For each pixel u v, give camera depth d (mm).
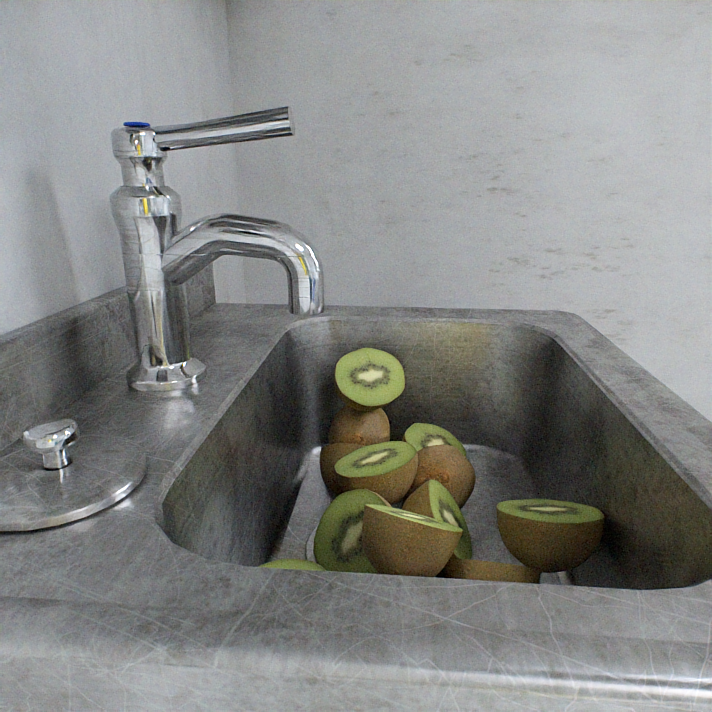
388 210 629
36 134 285
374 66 581
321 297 307
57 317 289
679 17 544
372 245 644
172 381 314
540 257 633
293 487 431
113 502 206
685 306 638
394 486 349
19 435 256
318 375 484
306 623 151
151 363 315
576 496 345
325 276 661
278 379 412
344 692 139
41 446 205
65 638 146
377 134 603
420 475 378
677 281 629
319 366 483
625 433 289
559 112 581
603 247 623
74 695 148
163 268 299
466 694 136
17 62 269
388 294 662
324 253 652
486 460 479
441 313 491
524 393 463
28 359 260
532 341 454
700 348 653
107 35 349
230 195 607
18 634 147
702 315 640
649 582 248
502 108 584
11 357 249
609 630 150
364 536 281
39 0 284
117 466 220
